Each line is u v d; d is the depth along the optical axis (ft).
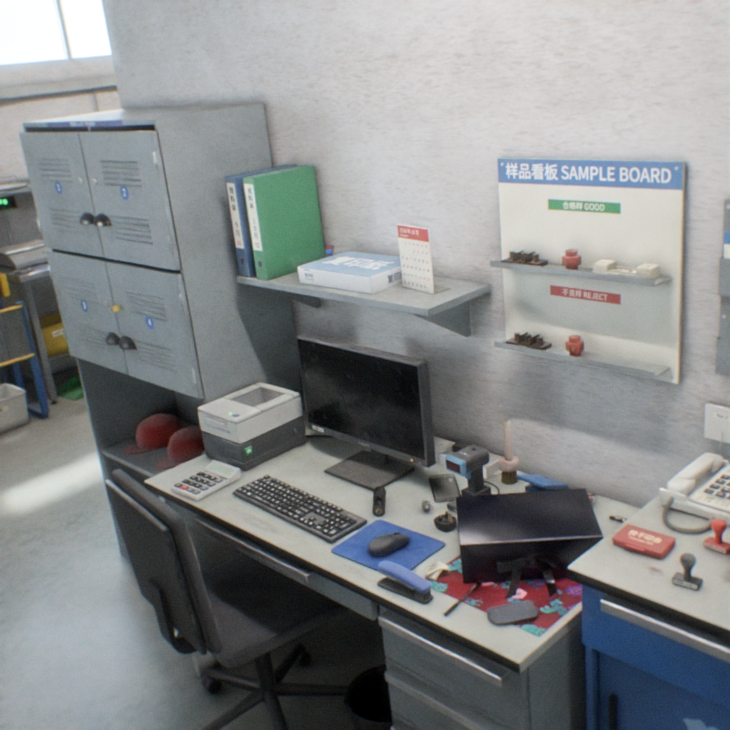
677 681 5.707
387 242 8.817
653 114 6.485
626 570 5.844
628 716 6.297
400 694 7.204
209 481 8.791
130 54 10.904
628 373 7.268
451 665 6.608
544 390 8.013
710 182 6.348
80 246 10.348
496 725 6.409
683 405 7.069
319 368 8.766
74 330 11.177
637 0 6.303
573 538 6.662
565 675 6.496
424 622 6.525
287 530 7.882
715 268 6.525
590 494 7.952
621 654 5.971
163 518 7.435
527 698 6.191
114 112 10.700
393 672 7.055
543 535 6.724
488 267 8.018
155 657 10.369
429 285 7.896
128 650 10.544
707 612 5.357
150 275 9.439
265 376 10.115
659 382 7.156
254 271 9.182
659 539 6.050
